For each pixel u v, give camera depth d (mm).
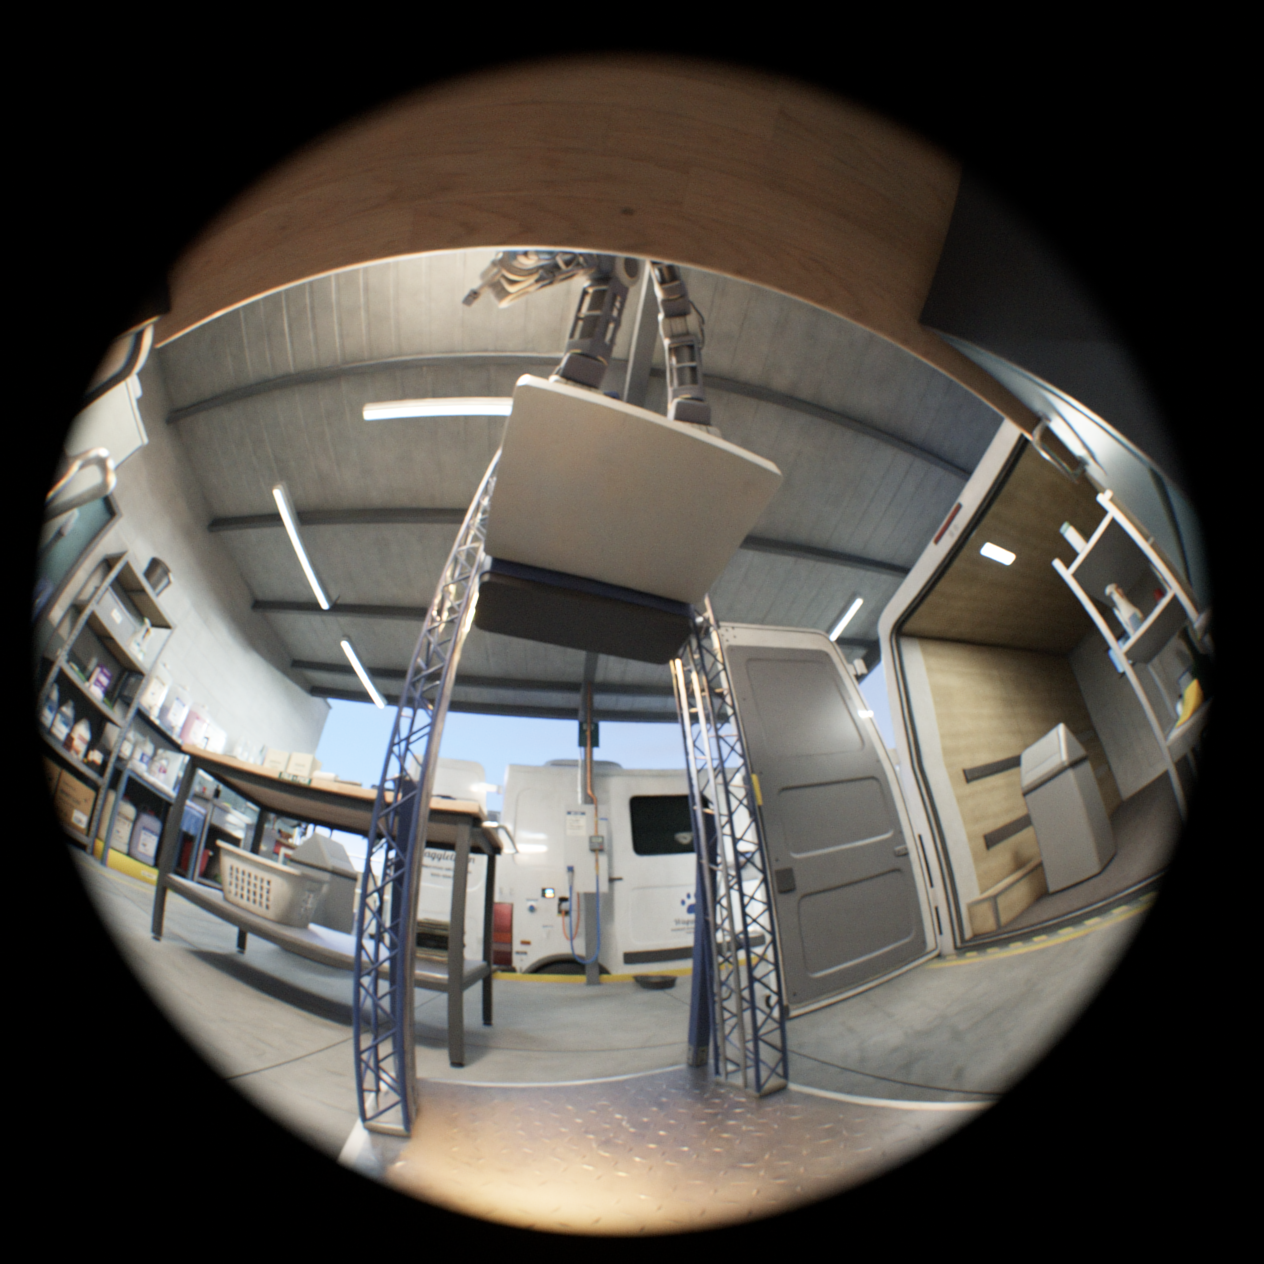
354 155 89
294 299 1233
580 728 3542
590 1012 1412
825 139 101
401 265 1299
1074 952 350
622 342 1837
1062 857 943
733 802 3620
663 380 2029
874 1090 328
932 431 2121
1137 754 1539
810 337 1758
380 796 423
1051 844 1039
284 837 2818
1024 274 91
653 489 622
